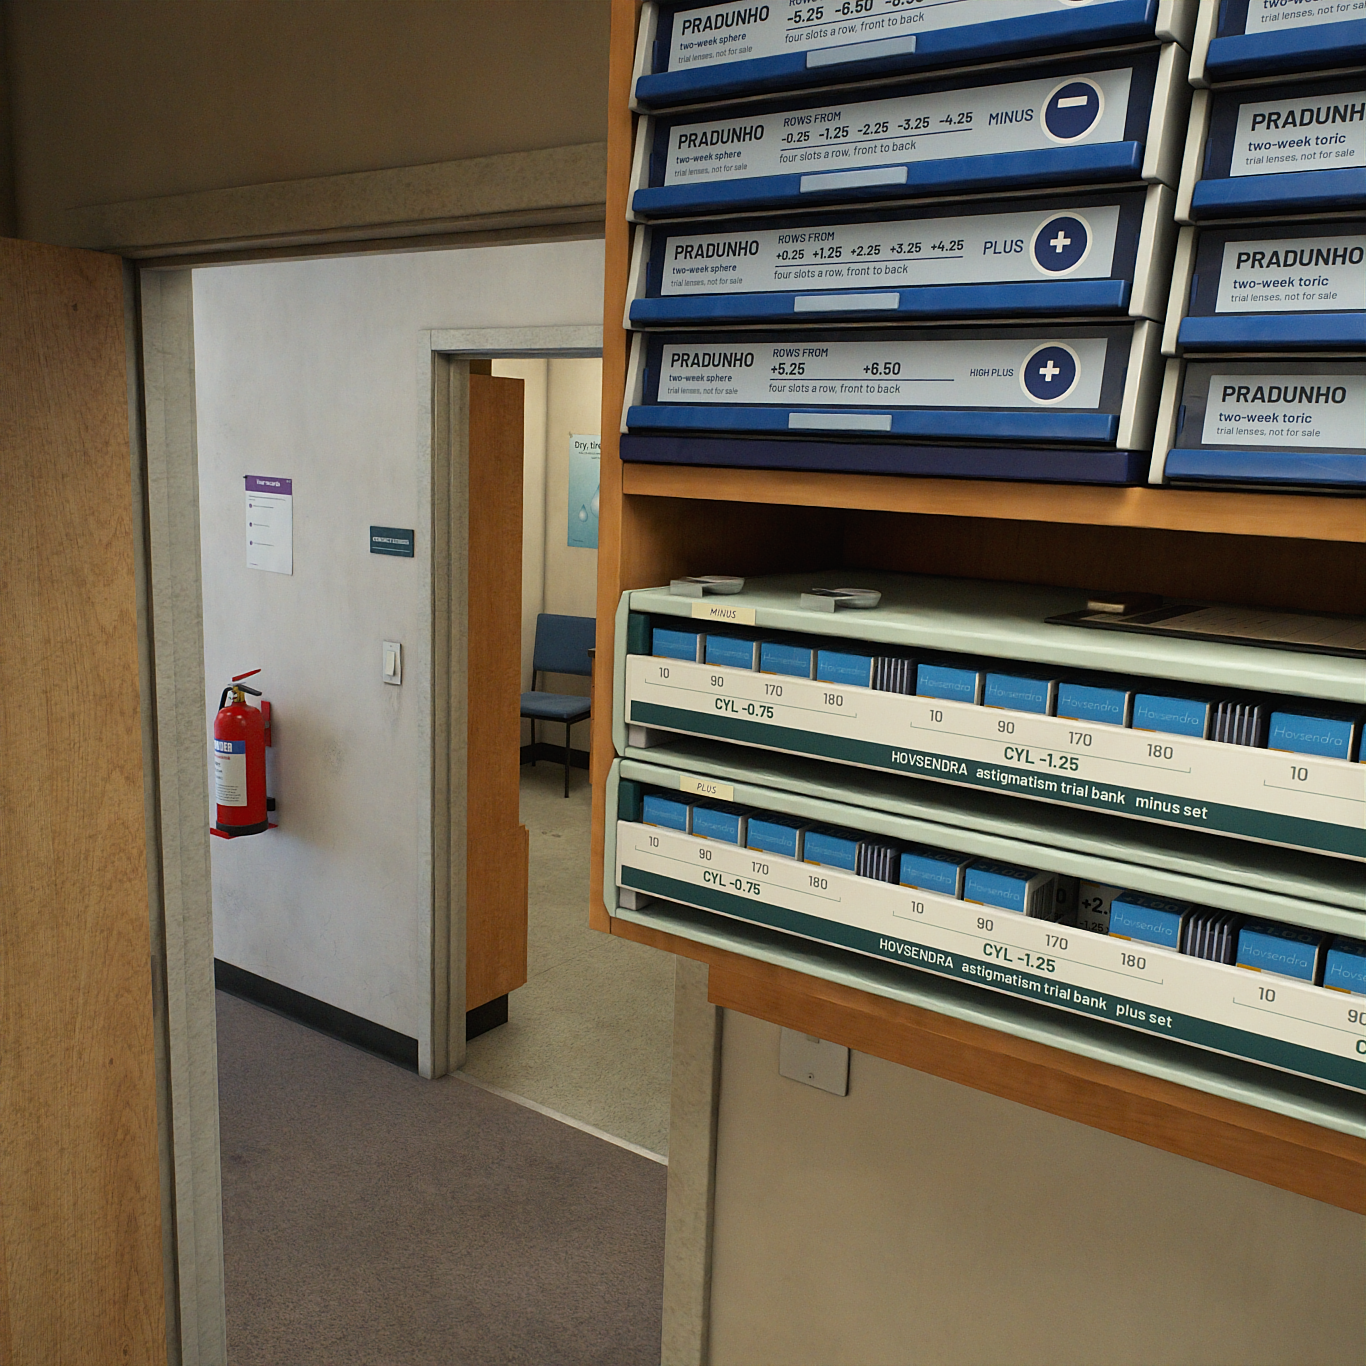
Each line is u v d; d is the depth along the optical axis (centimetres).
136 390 172.5
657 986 451.4
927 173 68.7
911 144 70.9
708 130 78.3
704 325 81.0
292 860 406.2
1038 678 70.4
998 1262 111.4
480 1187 327.0
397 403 354.0
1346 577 88.6
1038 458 67.8
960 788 78.5
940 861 74.3
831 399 75.5
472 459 372.9
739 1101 125.1
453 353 344.1
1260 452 62.0
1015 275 68.4
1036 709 70.1
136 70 157.4
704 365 80.5
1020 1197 109.4
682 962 125.4
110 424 165.2
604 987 449.0
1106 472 65.9
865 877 76.6
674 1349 132.3
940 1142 113.1
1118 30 62.7
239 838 420.5
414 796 370.4
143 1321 187.5
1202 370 64.8
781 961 80.5
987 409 70.3
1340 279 60.5
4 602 156.3
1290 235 61.7
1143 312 64.1
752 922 81.1
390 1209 316.3
